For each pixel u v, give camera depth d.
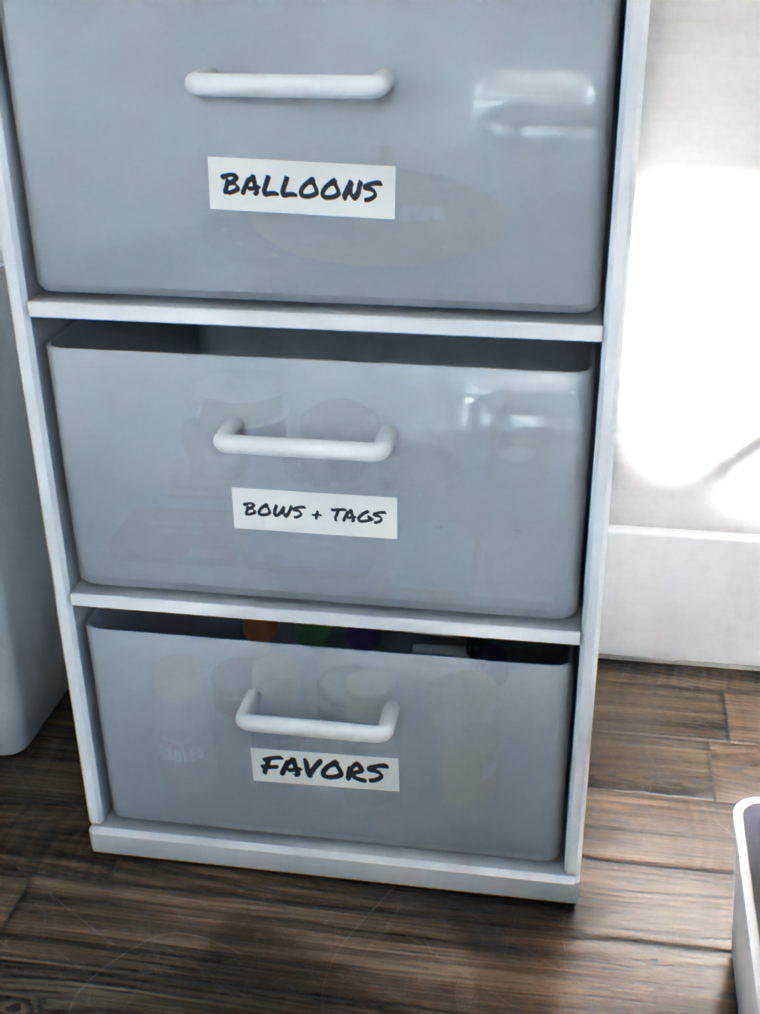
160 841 0.947
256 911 0.909
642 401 1.104
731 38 0.959
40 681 1.095
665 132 0.998
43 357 0.795
